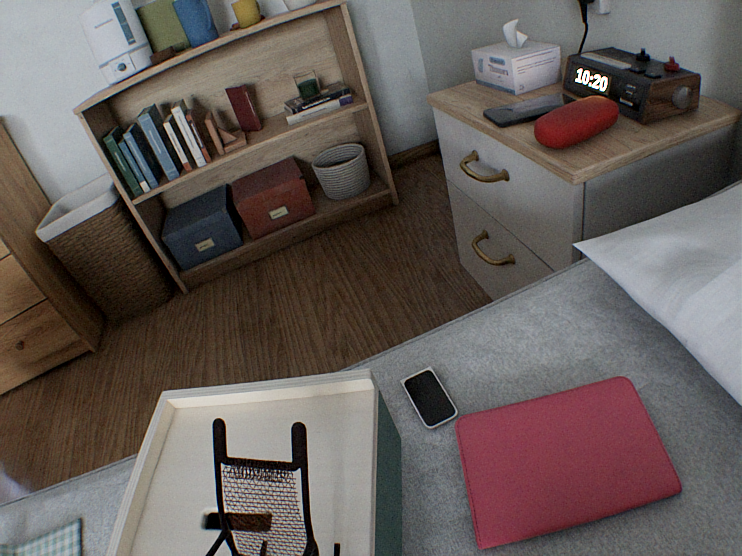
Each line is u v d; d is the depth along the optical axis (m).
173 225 1.494
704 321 0.260
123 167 1.246
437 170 1.836
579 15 0.787
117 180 1.246
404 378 0.357
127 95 1.337
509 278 0.819
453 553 0.248
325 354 1.185
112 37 1.036
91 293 1.421
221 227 1.514
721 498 0.220
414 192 1.735
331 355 1.177
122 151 1.220
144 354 1.369
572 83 0.655
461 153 0.786
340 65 1.544
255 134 1.459
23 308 1.219
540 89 0.711
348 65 1.428
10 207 1.154
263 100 1.545
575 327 0.360
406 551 0.256
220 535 0.164
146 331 1.466
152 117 1.223
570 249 0.567
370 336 1.197
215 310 1.457
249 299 1.457
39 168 1.354
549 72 0.707
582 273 0.409
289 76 1.526
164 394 0.282
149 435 0.256
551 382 0.326
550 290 0.401
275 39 1.426
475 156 0.722
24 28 1.051
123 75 1.114
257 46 1.418
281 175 1.566
